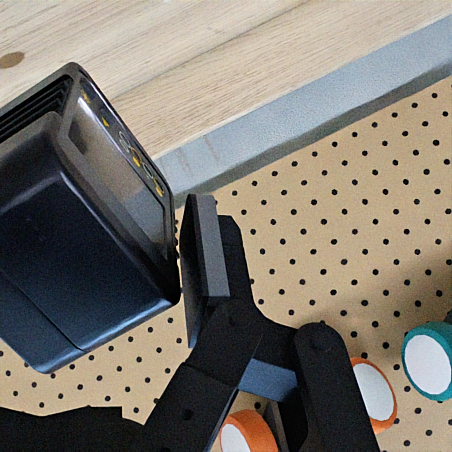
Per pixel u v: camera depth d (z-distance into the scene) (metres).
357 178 0.719
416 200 0.704
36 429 0.121
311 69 0.746
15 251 0.148
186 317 0.172
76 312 0.159
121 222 0.157
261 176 0.737
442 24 0.763
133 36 0.680
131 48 0.699
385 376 0.636
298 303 0.703
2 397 0.737
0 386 0.740
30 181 0.141
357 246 0.705
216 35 0.749
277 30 0.762
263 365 0.148
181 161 0.783
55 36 0.623
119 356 0.724
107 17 0.631
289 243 0.717
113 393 0.717
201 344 0.141
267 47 0.760
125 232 0.155
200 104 0.760
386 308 0.688
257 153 0.769
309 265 0.709
